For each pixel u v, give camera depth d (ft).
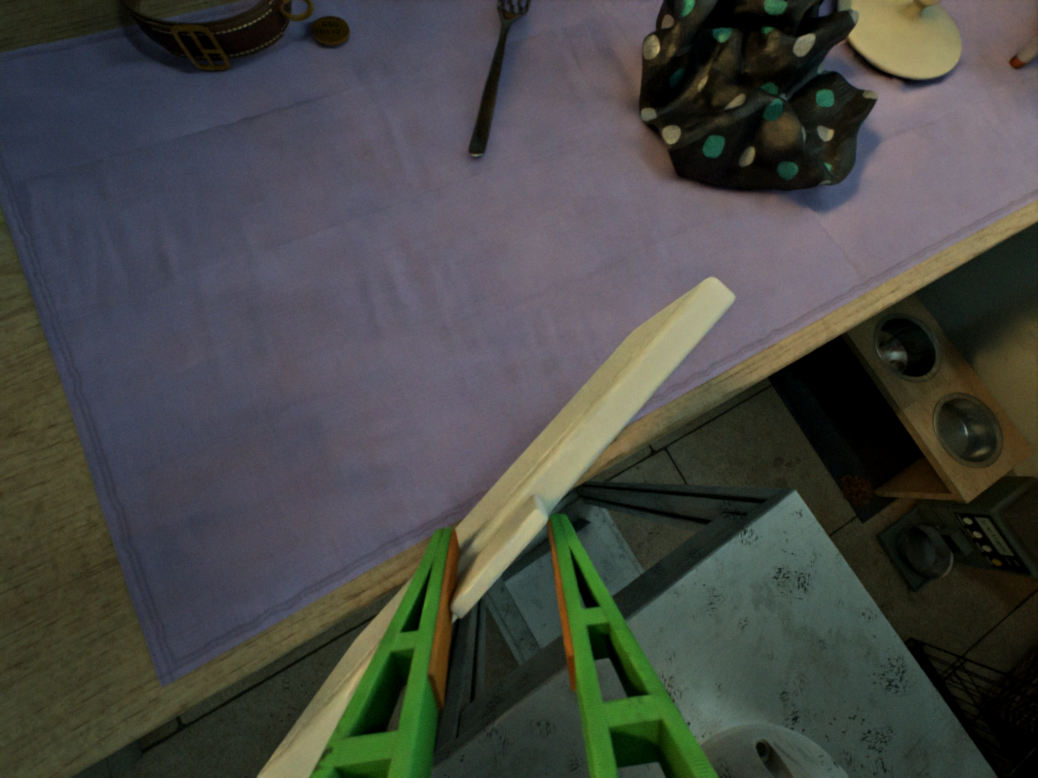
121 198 0.787
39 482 0.658
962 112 1.117
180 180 0.810
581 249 0.876
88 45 0.862
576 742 0.870
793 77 0.904
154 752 2.870
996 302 3.337
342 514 0.694
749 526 1.027
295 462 0.706
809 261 0.936
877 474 3.997
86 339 0.717
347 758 0.186
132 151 0.813
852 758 0.923
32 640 0.607
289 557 0.670
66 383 0.696
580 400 0.436
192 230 0.788
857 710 0.949
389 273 0.812
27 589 0.622
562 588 0.265
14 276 0.732
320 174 0.849
